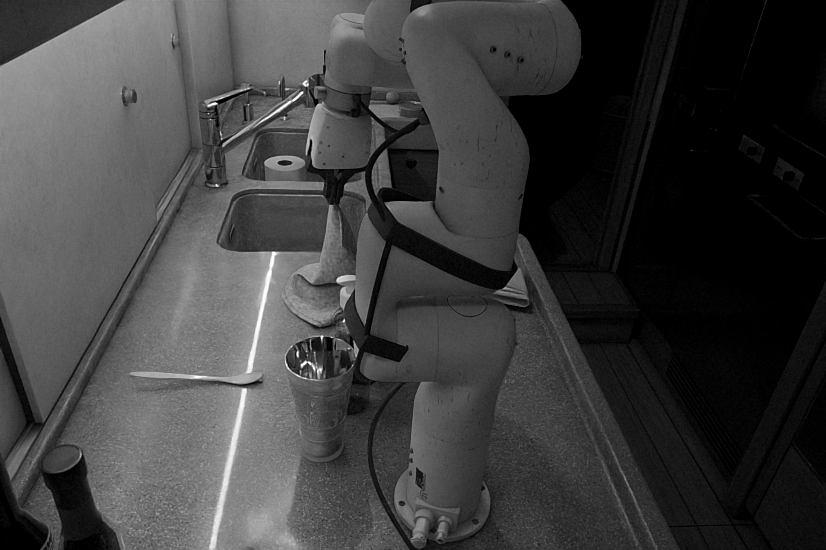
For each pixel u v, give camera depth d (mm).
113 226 1135
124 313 1152
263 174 2069
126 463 864
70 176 958
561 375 1077
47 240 887
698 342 2194
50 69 890
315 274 1226
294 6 2207
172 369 1031
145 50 1372
